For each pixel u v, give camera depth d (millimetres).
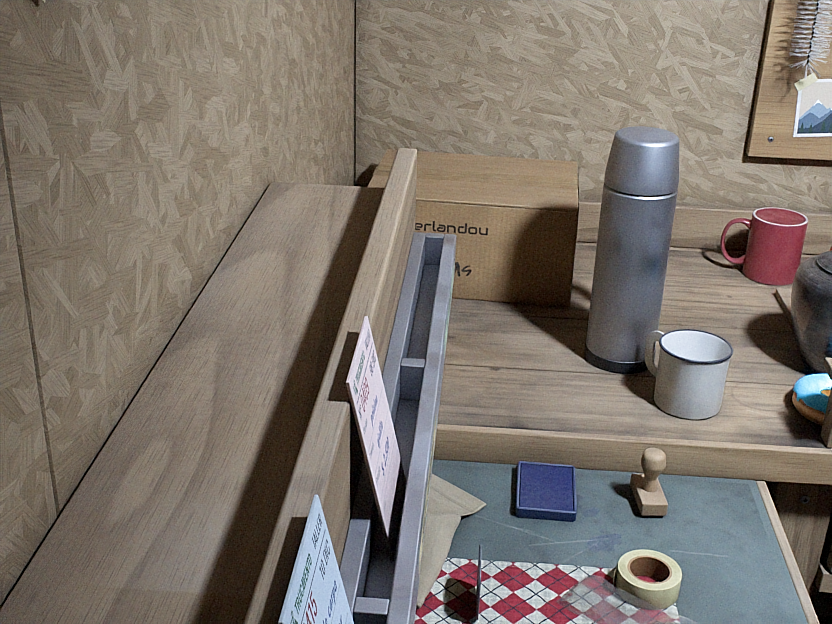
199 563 522
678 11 1583
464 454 1213
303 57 1202
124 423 636
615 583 1019
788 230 1556
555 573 1036
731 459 1191
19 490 509
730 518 1129
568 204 1453
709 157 1675
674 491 1170
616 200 1245
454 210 1458
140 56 646
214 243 852
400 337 834
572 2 1588
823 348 1294
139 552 528
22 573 518
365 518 621
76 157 555
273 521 554
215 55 821
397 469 683
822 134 1627
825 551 1305
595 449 1198
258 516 558
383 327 767
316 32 1280
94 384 601
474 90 1655
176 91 724
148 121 669
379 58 1644
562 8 1592
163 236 714
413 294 908
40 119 508
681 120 1653
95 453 609
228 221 894
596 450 1198
